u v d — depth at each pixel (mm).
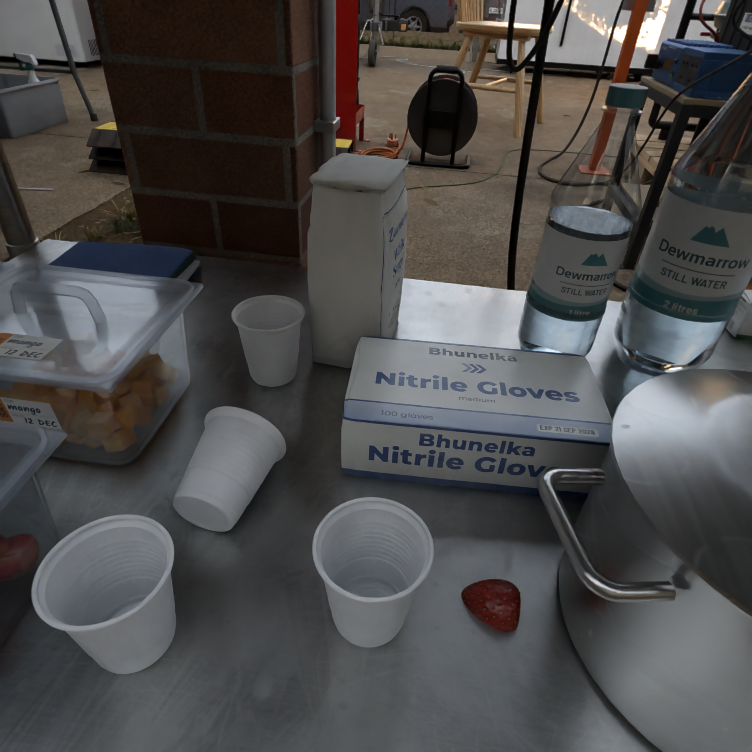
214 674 310
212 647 322
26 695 297
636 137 2084
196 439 466
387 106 3151
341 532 329
